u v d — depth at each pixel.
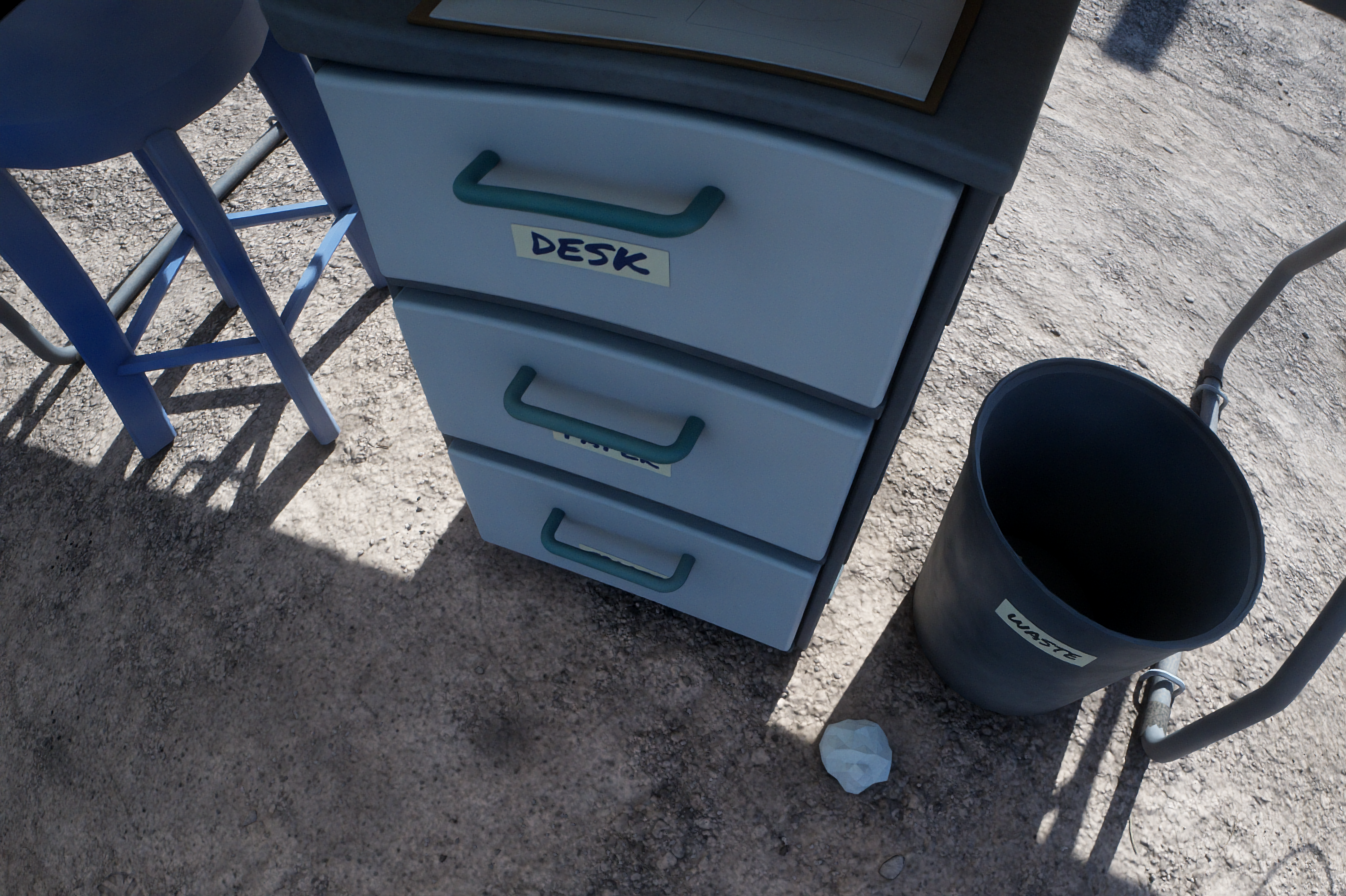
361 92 0.261
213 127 0.910
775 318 0.371
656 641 0.805
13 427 0.789
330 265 0.863
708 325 0.391
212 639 0.767
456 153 0.297
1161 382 0.929
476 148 0.293
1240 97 1.151
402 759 0.764
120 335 0.609
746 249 0.330
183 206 0.459
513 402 0.467
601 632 0.802
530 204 0.290
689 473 0.539
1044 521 0.815
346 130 0.285
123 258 0.851
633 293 0.382
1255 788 0.837
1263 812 0.833
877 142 0.249
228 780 0.744
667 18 0.240
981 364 0.901
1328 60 1.215
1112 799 0.818
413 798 0.759
